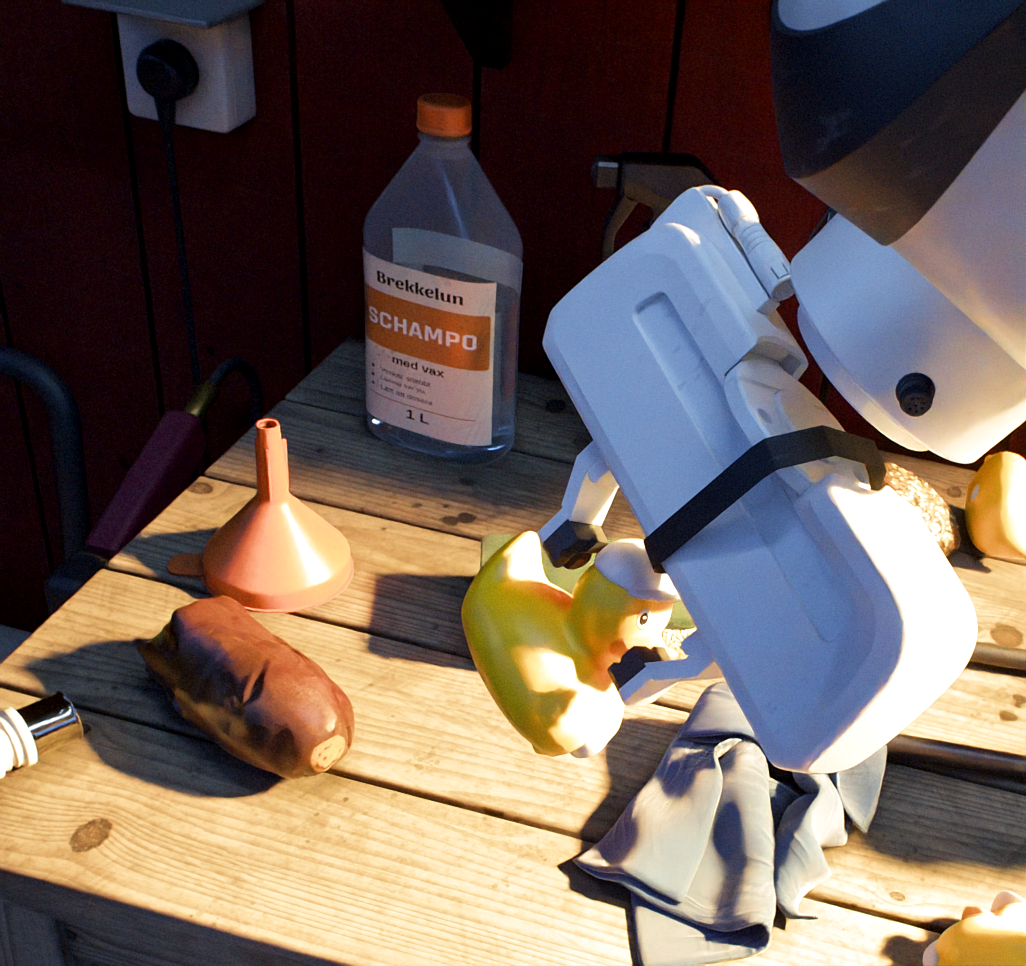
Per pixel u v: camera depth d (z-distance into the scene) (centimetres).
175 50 104.9
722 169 105.3
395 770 79.0
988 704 89.1
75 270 124.4
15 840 72.2
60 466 115.7
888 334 42.3
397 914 71.0
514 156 108.7
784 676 46.6
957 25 27.1
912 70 27.9
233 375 126.6
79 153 117.8
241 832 74.2
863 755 48.1
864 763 80.0
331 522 97.4
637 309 51.2
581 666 54.4
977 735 86.6
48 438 136.0
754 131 103.1
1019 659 90.8
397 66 106.9
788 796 77.8
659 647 52.7
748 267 49.9
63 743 76.4
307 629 88.0
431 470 104.0
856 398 44.5
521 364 118.7
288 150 113.0
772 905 71.9
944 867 77.5
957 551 102.7
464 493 102.0
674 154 93.9
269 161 113.9
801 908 74.1
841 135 29.6
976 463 113.6
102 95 114.3
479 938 70.3
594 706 54.7
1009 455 101.8
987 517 99.3
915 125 28.5
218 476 100.7
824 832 76.1
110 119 115.3
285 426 106.7
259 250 118.7
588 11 101.2
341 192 113.9
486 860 74.4
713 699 80.4
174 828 73.9
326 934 69.5
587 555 55.0
